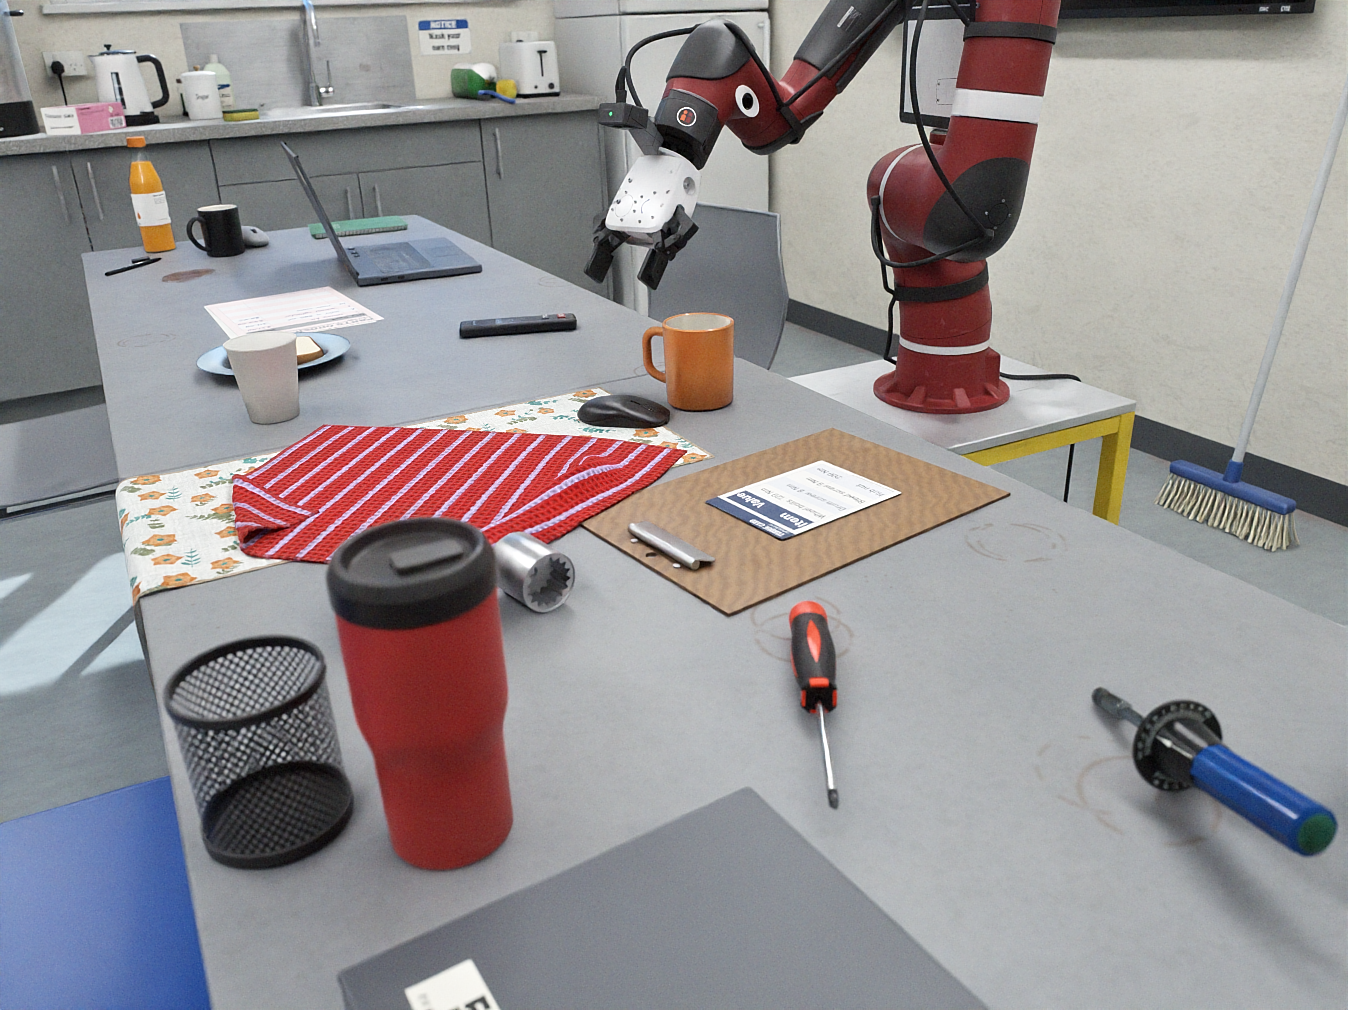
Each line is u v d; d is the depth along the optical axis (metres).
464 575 0.495
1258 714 0.655
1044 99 2.967
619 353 1.430
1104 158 2.839
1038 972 0.484
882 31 1.358
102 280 2.007
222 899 0.543
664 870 0.516
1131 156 2.764
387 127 3.511
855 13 1.340
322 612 0.812
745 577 0.834
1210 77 2.524
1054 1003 0.469
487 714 0.529
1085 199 2.923
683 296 2.245
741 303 2.122
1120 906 0.518
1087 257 2.962
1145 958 0.489
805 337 4.128
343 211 3.535
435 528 0.545
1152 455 2.921
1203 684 0.686
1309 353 2.466
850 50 1.328
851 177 3.788
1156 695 0.677
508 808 0.576
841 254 3.941
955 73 1.441
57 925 0.892
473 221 3.763
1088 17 2.694
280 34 3.772
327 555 0.895
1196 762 0.554
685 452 1.084
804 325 4.257
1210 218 2.608
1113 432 1.599
